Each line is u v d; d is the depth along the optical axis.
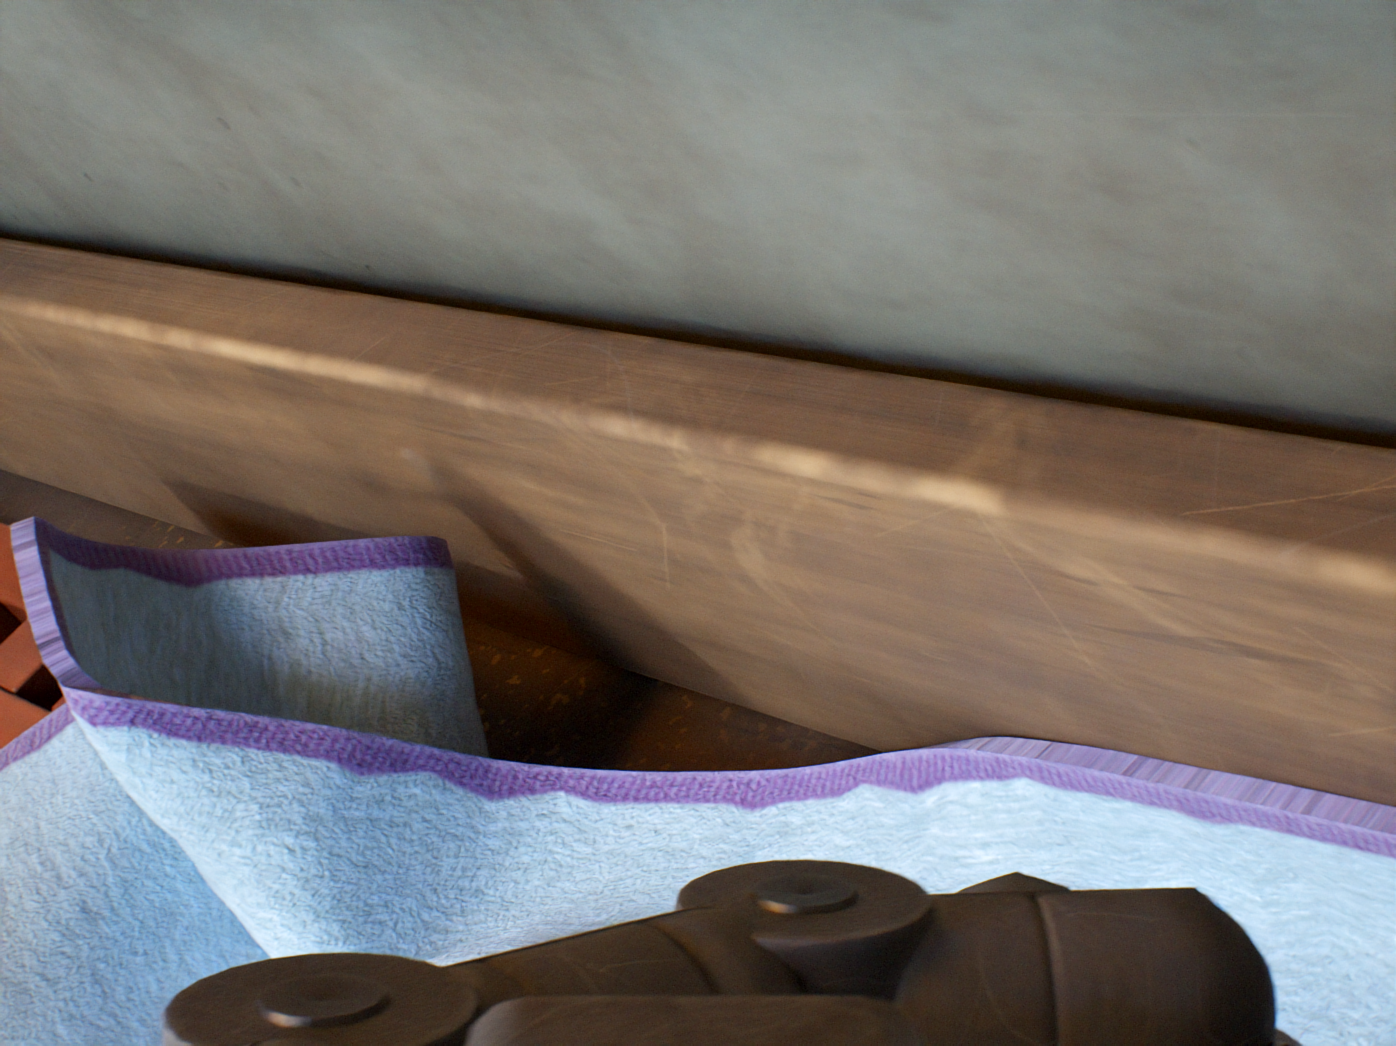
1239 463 0.283
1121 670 0.314
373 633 0.407
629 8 0.322
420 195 0.410
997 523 0.304
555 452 0.381
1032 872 0.350
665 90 0.332
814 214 0.332
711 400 0.350
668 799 0.393
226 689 0.402
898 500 0.317
